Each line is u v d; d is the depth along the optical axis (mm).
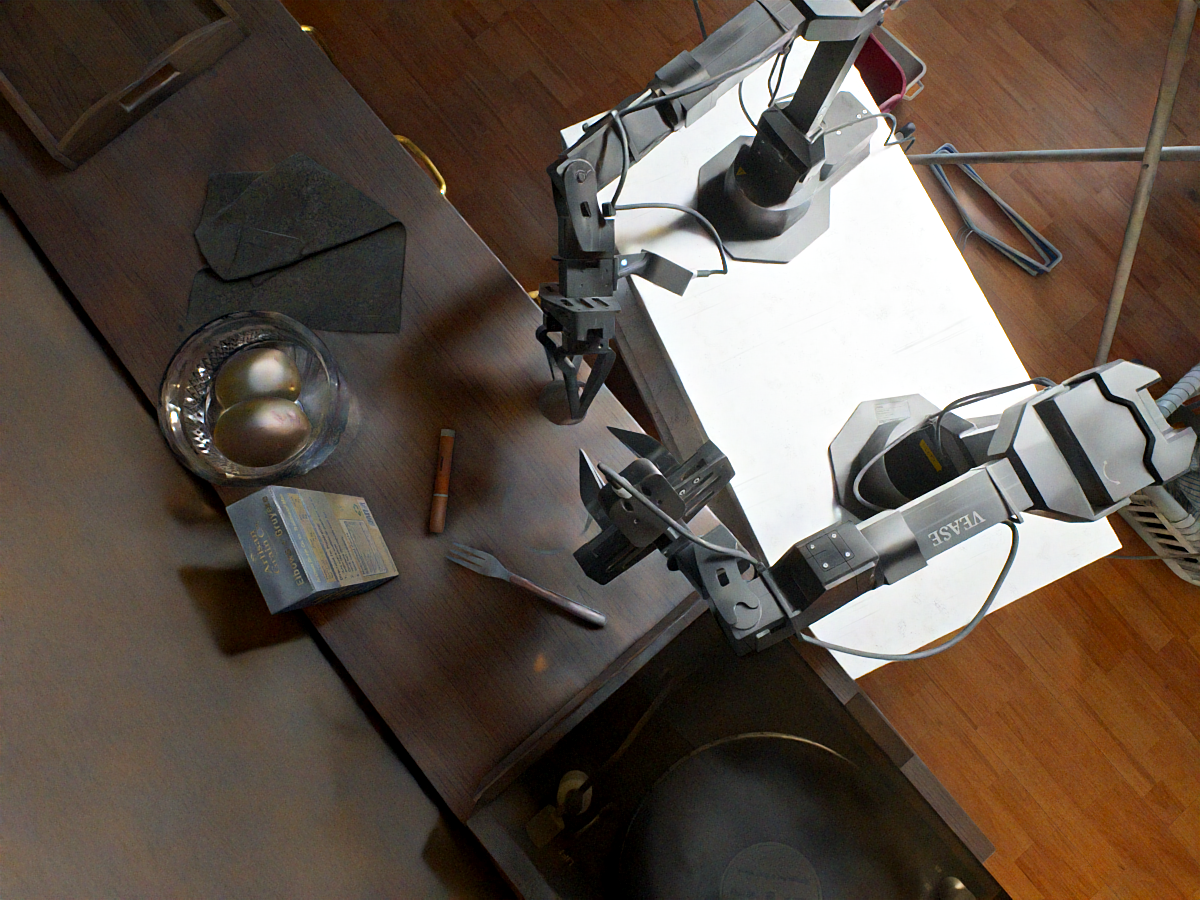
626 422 755
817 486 900
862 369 923
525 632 722
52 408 618
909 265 944
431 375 764
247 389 619
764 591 446
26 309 700
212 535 711
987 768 1395
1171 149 999
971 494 463
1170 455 455
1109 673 1421
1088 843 1372
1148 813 1380
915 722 1409
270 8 834
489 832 693
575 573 731
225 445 583
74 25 823
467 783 700
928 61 1632
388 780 669
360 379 764
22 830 335
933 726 1408
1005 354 925
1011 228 1568
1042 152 1185
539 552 734
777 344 929
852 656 868
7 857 320
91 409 676
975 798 1387
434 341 770
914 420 829
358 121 810
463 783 700
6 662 395
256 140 808
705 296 939
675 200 960
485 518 740
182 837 415
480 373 764
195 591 613
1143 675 1420
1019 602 1444
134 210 796
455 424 756
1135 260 1555
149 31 821
